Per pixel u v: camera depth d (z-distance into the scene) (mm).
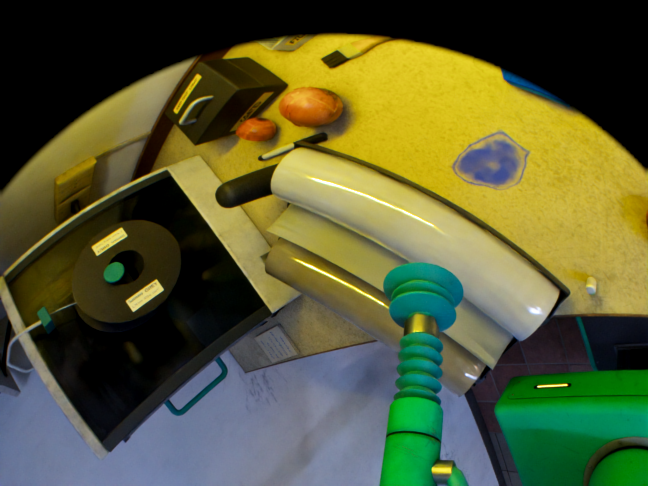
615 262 209
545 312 259
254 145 355
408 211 259
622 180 120
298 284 424
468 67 105
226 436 997
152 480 878
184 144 397
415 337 119
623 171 108
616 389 276
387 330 412
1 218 197
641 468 245
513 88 105
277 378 1074
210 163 425
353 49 127
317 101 205
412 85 169
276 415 1085
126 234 334
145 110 238
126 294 357
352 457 1272
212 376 953
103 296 338
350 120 258
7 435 596
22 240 335
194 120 252
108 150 294
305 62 171
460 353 395
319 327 633
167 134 375
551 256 268
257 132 290
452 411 1597
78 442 742
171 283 391
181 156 431
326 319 604
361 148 293
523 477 444
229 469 1012
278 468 1106
